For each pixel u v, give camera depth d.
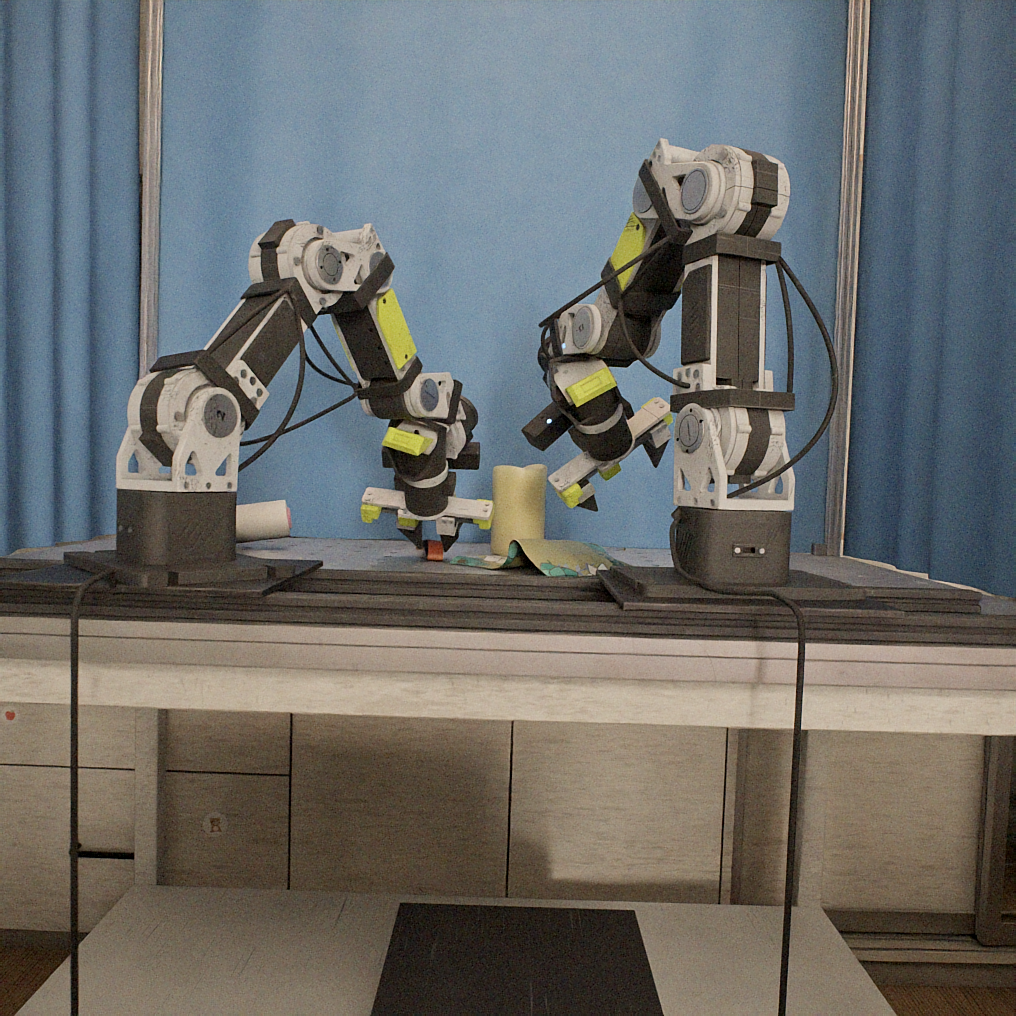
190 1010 1.040
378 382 0.963
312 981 1.109
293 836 1.489
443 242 1.361
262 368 0.754
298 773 1.484
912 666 0.626
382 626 0.637
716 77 1.354
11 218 1.015
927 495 1.126
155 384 0.697
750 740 1.532
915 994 1.501
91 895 1.496
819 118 1.351
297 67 1.349
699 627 0.637
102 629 0.625
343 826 1.488
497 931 1.015
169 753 1.483
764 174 0.682
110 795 1.487
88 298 1.192
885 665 0.626
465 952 0.968
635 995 0.897
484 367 1.366
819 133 1.353
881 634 0.637
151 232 1.325
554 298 1.374
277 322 0.766
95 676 0.638
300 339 0.753
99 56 1.223
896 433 1.226
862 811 1.538
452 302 1.363
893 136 1.255
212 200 1.365
